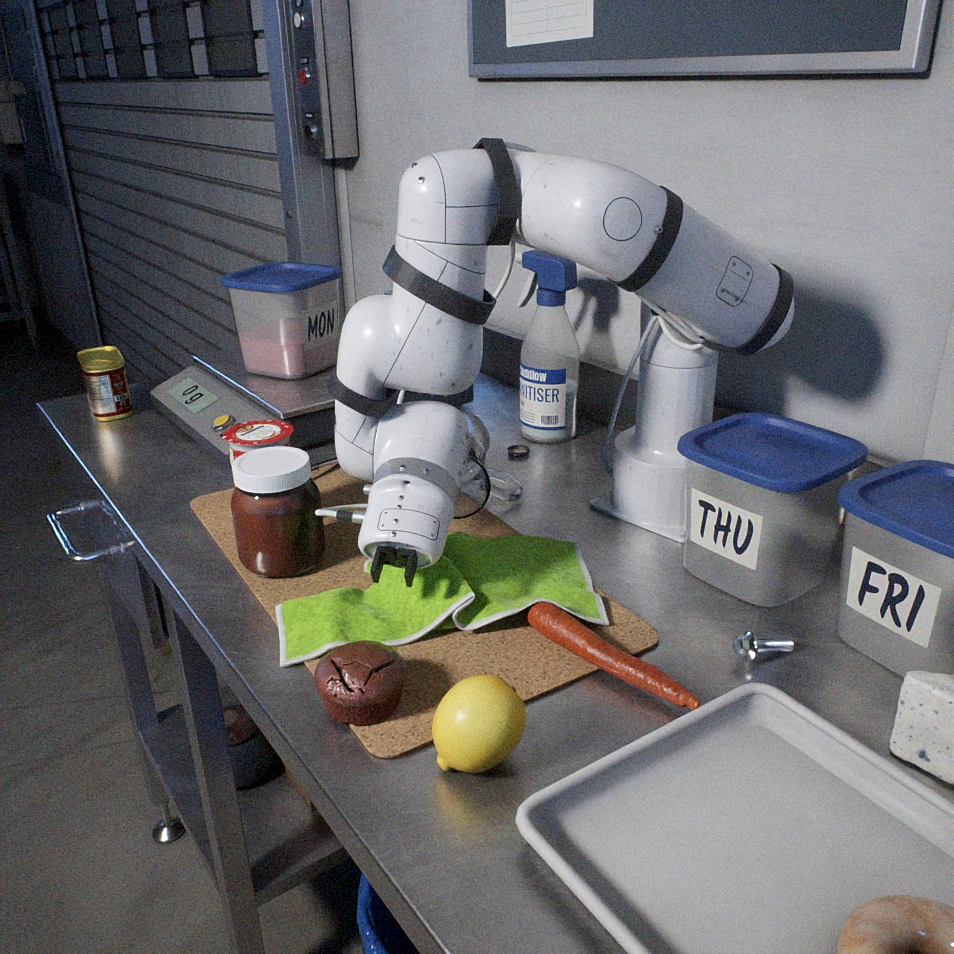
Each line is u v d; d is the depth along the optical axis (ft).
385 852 1.822
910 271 2.715
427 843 1.841
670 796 1.934
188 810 4.663
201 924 5.044
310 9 4.875
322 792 1.996
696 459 2.579
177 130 7.307
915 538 2.119
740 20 2.889
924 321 2.719
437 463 2.512
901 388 2.837
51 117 10.583
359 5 4.890
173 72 7.012
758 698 2.163
